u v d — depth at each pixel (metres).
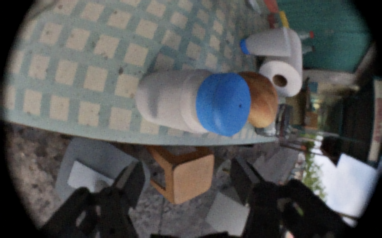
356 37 0.644
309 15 0.996
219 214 1.455
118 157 0.500
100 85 0.109
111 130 0.124
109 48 0.107
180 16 0.153
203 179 0.686
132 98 0.136
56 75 0.072
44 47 0.054
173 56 0.160
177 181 0.567
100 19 0.089
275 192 0.050
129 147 0.682
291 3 1.005
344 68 1.462
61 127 0.083
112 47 0.109
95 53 0.098
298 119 1.504
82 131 0.101
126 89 0.130
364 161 0.508
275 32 0.170
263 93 0.193
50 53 0.061
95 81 0.105
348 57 1.118
